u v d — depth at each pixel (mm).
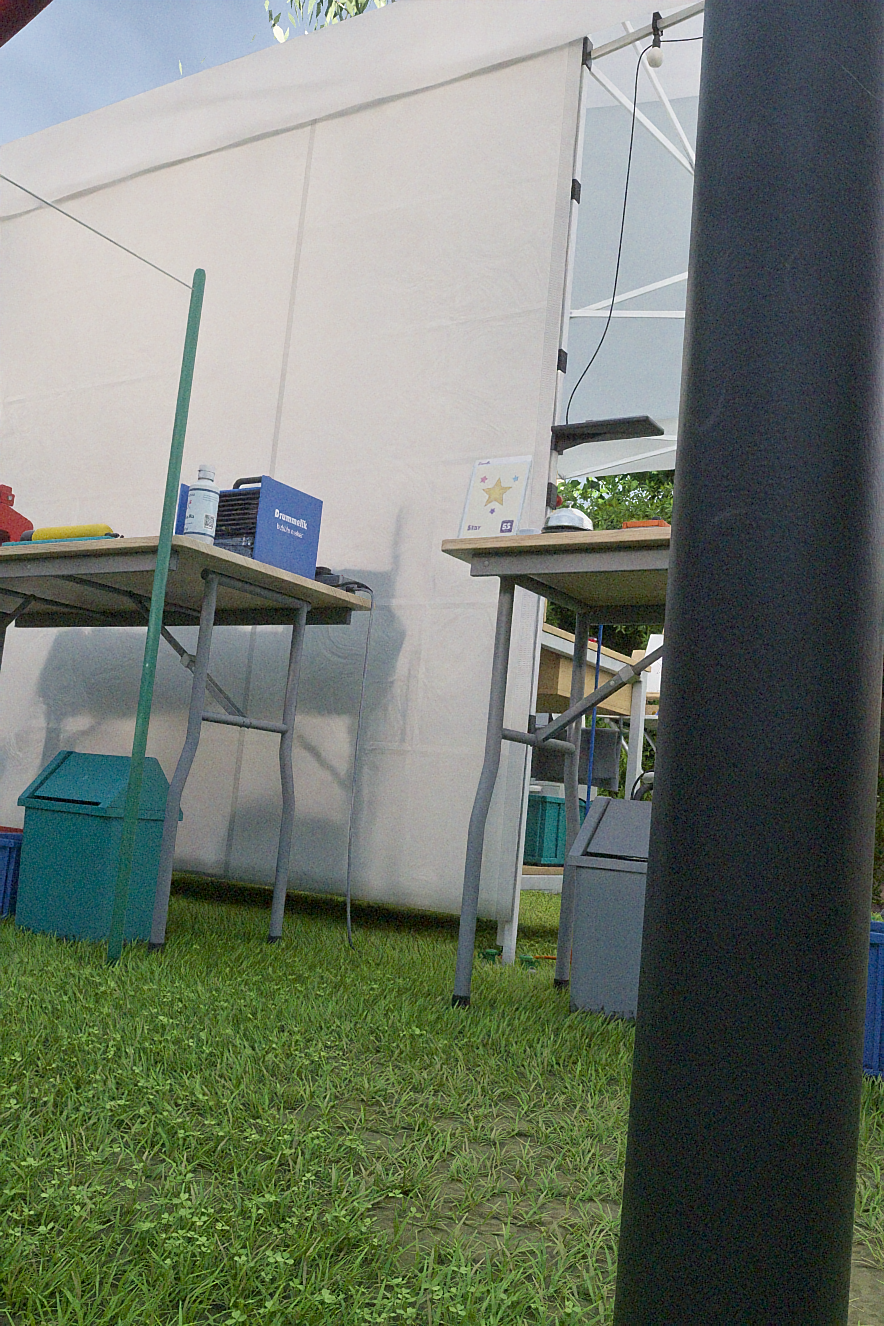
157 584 1939
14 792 3257
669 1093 235
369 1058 1427
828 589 239
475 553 1868
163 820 2227
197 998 1637
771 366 246
